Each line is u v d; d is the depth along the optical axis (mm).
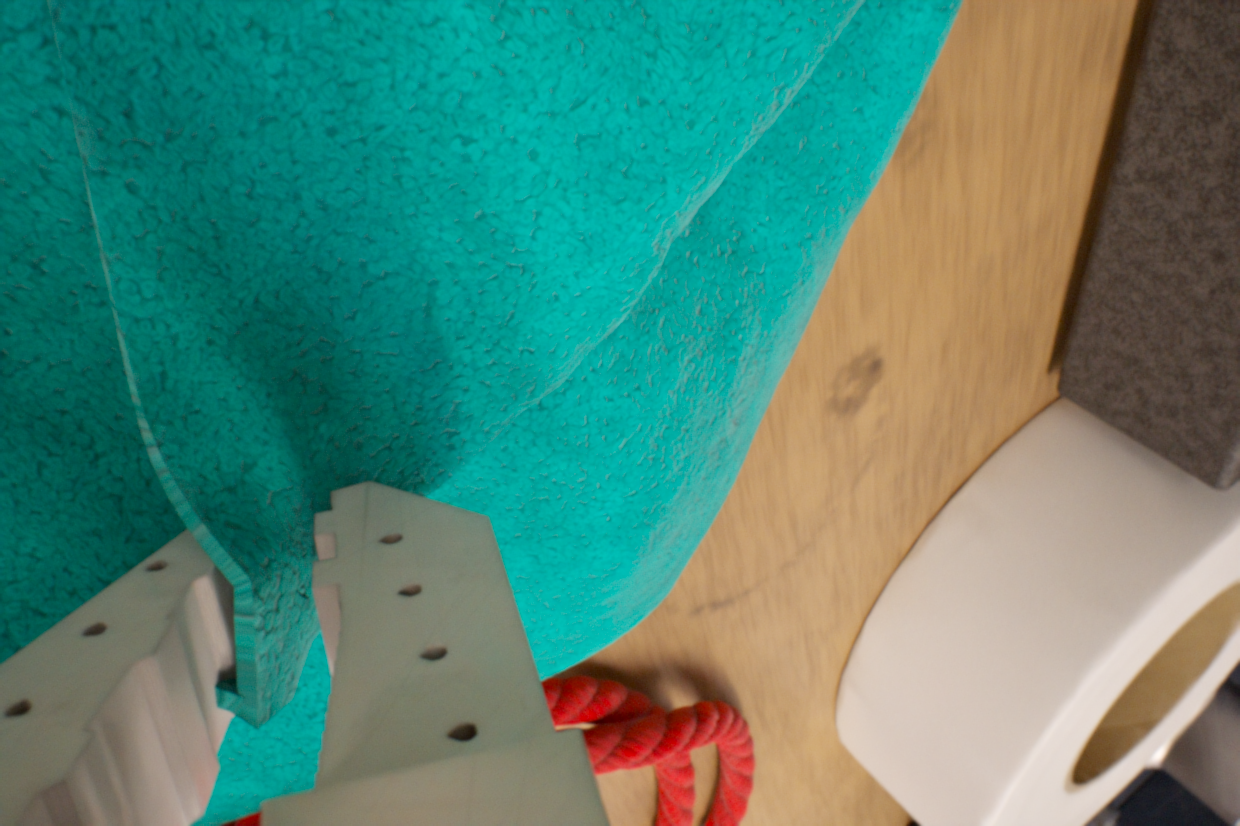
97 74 78
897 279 200
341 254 97
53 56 79
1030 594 253
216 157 86
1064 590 249
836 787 348
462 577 90
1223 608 318
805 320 163
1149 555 244
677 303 136
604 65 99
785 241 147
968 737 261
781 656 264
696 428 147
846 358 205
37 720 77
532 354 113
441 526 99
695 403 145
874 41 142
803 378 200
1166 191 208
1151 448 244
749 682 261
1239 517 245
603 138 102
